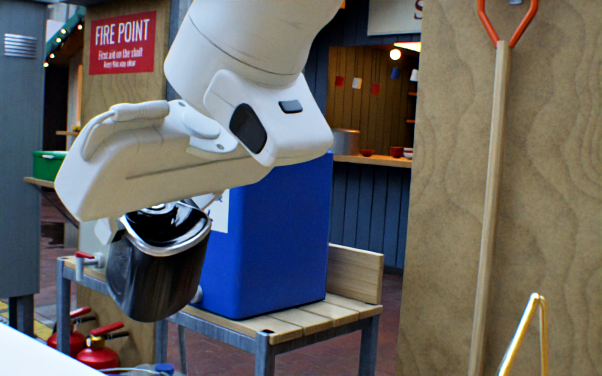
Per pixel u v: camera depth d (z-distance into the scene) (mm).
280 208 1376
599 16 1157
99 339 2120
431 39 1400
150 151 435
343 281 1576
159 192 482
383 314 4355
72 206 434
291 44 414
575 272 1208
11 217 2328
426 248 1429
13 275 2357
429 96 1410
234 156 526
